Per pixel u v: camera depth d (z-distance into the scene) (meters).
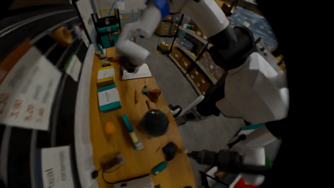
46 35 0.185
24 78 0.118
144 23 0.162
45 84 0.200
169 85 1.706
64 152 0.207
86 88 0.510
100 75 0.611
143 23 0.162
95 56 0.901
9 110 0.070
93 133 0.461
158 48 2.483
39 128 0.146
